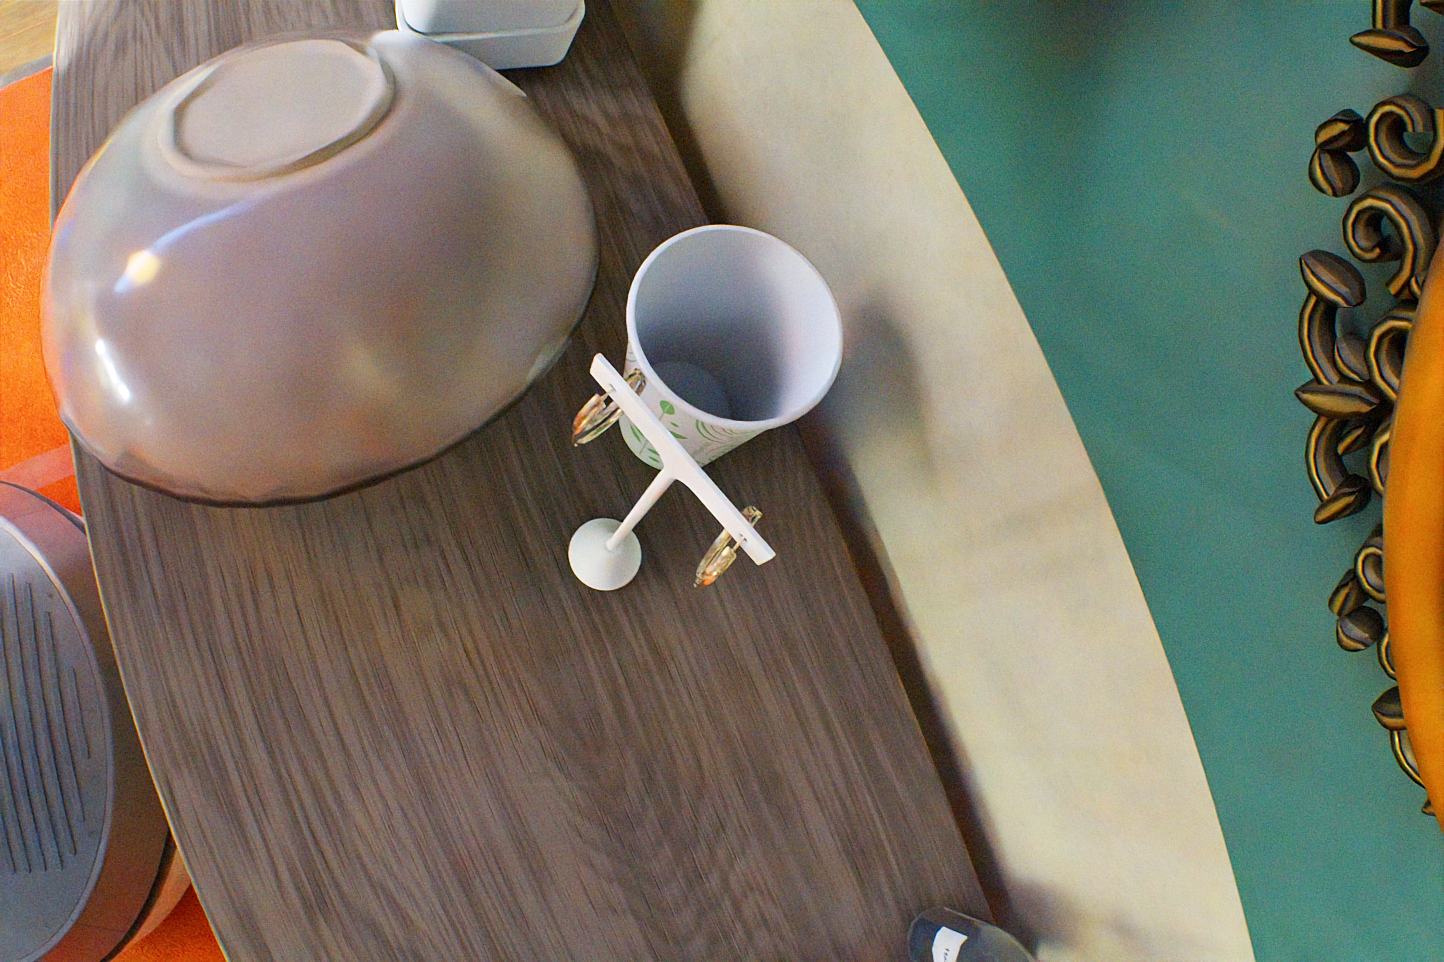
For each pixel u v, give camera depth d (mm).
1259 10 148
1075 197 224
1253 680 212
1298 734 200
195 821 302
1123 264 216
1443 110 99
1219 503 210
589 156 429
